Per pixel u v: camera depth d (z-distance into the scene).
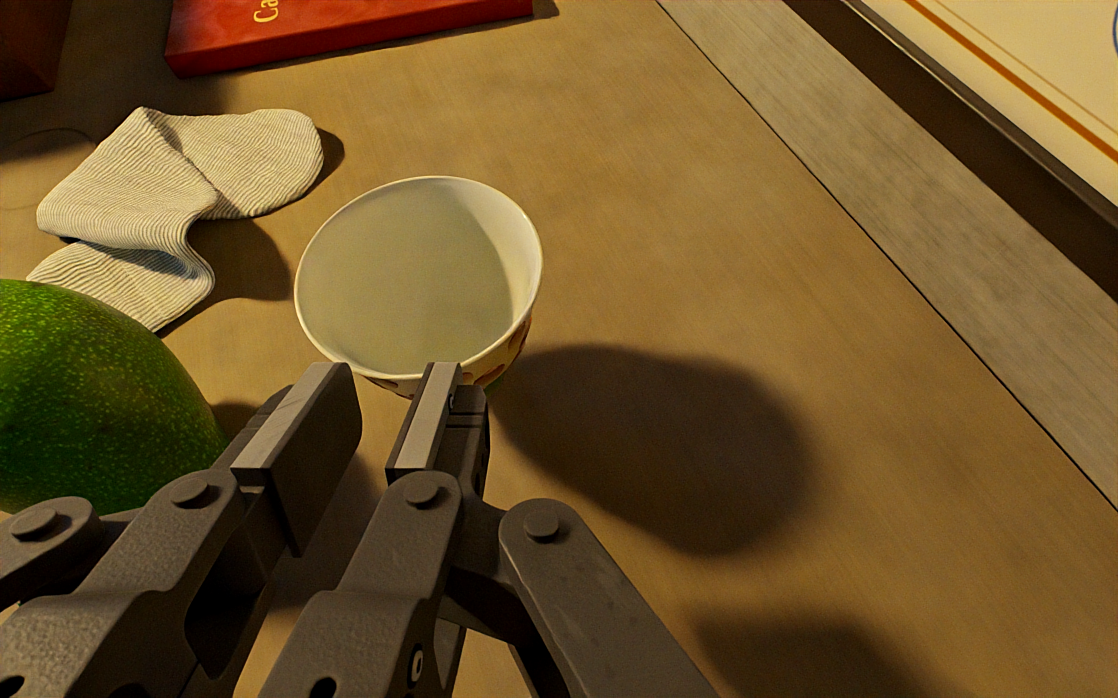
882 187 0.219
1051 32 0.142
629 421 0.194
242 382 0.208
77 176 0.244
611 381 0.202
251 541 0.083
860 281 0.218
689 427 0.192
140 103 0.291
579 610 0.062
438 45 0.305
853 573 0.167
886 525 0.174
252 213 0.247
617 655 0.057
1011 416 0.189
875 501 0.177
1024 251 0.176
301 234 0.242
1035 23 0.144
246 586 0.083
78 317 0.149
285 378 0.208
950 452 0.184
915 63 0.174
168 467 0.155
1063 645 0.156
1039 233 0.169
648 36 0.301
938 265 0.207
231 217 0.246
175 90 0.295
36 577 0.069
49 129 0.284
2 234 0.250
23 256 0.243
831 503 0.178
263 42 0.292
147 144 0.258
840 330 0.208
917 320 0.209
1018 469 0.180
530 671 0.075
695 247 0.230
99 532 0.076
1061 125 0.147
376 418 0.198
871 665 0.156
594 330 0.212
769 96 0.262
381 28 0.300
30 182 0.265
